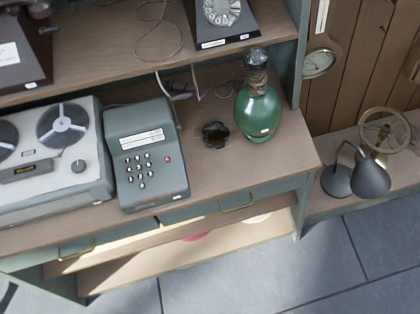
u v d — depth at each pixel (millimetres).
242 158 1189
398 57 1596
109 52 958
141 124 1097
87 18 1015
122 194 1071
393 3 1264
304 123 1250
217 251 1746
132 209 1080
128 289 1760
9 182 1008
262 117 1081
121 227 1159
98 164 1041
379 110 1701
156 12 1025
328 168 1838
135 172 1096
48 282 1436
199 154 1196
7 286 1768
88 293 1661
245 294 1749
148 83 1330
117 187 1078
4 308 1723
